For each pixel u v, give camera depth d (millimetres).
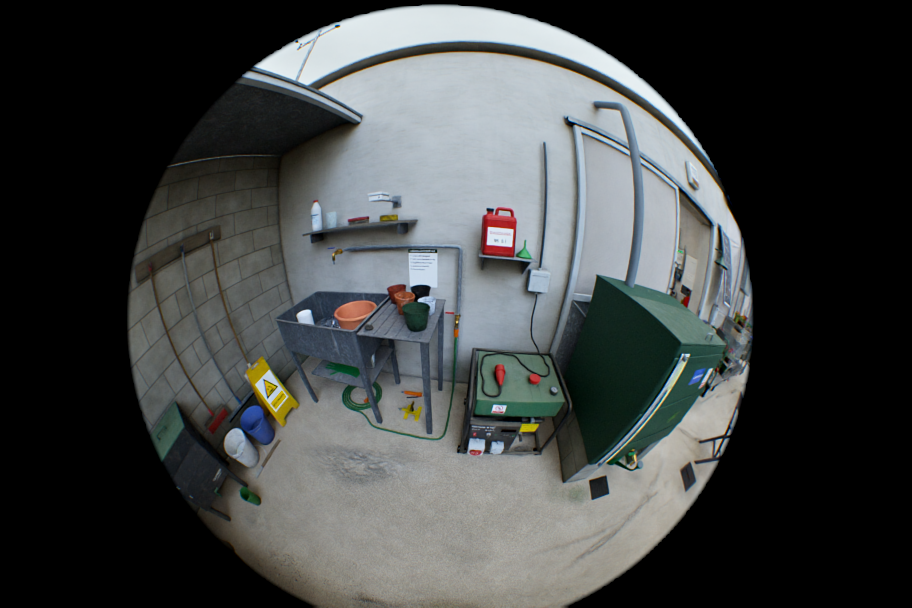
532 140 838
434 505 847
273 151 859
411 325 989
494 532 644
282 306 1631
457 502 864
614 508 481
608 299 825
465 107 791
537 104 658
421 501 870
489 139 900
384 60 522
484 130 870
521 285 1326
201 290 659
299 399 1502
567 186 939
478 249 1270
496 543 568
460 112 819
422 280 1417
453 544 593
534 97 626
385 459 1132
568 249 1138
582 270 1140
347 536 557
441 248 1310
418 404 1602
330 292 1525
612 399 676
